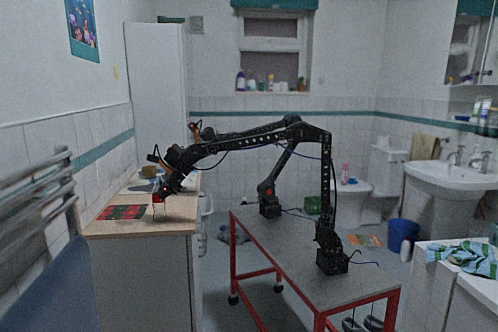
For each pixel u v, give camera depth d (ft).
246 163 10.983
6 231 1.822
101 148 4.377
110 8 5.061
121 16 5.702
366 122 11.180
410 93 9.130
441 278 4.853
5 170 2.320
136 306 3.915
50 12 3.107
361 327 5.651
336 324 5.995
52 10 3.148
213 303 6.551
